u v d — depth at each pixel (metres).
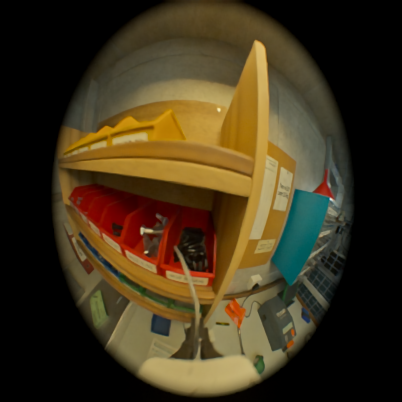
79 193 0.109
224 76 0.173
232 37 0.107
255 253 0.299
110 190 0.220
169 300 0.147
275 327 0.141
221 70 0.167
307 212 0.172
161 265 0.099
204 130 0.203
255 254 0.301
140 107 0.177
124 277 0.149
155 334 0.165
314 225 0.135
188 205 0.247
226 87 0.183
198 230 0.229
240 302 0.357
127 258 0.105
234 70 0.164
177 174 0.053
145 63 0.142
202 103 0.186
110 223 0.125
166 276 0.107
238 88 0.077
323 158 0.201
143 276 0.088
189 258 0.159
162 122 0.077
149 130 0.065
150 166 0.052
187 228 0.223
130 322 0.154
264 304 0.259
